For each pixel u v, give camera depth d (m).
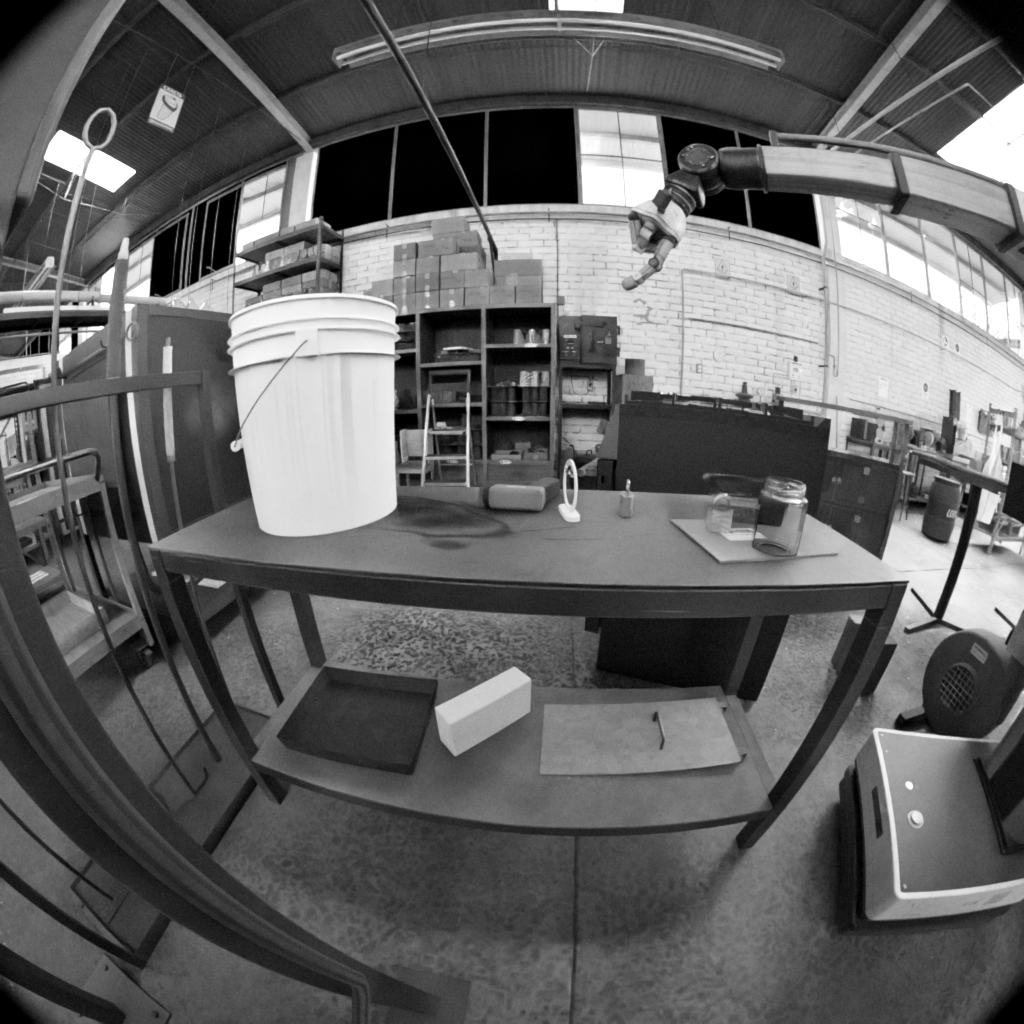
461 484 3.219
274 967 0.093
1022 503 0.587
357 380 0.520
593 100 2.752
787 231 3.084
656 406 0.977
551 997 0.353
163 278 3.922
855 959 0.220
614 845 0.692
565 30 1.298
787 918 0.399
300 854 0.612
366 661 1.359
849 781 0.604
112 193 2.290
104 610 0.962
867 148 0.220
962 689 0.553
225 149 2.718
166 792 0.615
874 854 0.353
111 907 0.234
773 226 3.102
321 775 0.671
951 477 3.556
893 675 1.021
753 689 1.065
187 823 0.558
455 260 3.211
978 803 0.260
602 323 3.359
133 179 2.313
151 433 0.999
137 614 1.024
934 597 1.477
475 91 2.740
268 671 0.906
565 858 0.670
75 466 1.010
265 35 1.174
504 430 4.276
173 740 0.822
